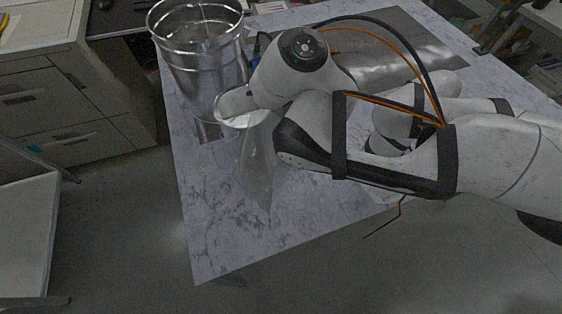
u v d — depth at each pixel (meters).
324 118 0.351
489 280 1.485
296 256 1.558
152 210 1.720
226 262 0.705
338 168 0.330
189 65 0.730
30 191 1.554
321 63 0.317
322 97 0.358
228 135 0.730
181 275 1.499
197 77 0.769
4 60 1.118
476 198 1.769
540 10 1.551
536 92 1.075
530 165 0.258
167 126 2.124
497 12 1.747
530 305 1.416
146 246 1.590
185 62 0.722
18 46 1.123
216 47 0.698
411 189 0.307
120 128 1.699
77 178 1.805
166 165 1.915
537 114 0.415
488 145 0.274
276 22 1.372
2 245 1.378
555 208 0.262
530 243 1.601
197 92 0.830
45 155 1.684
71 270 1.514
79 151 1.755
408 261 1.542
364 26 1.350
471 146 0.281
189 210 0.788
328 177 0.851
